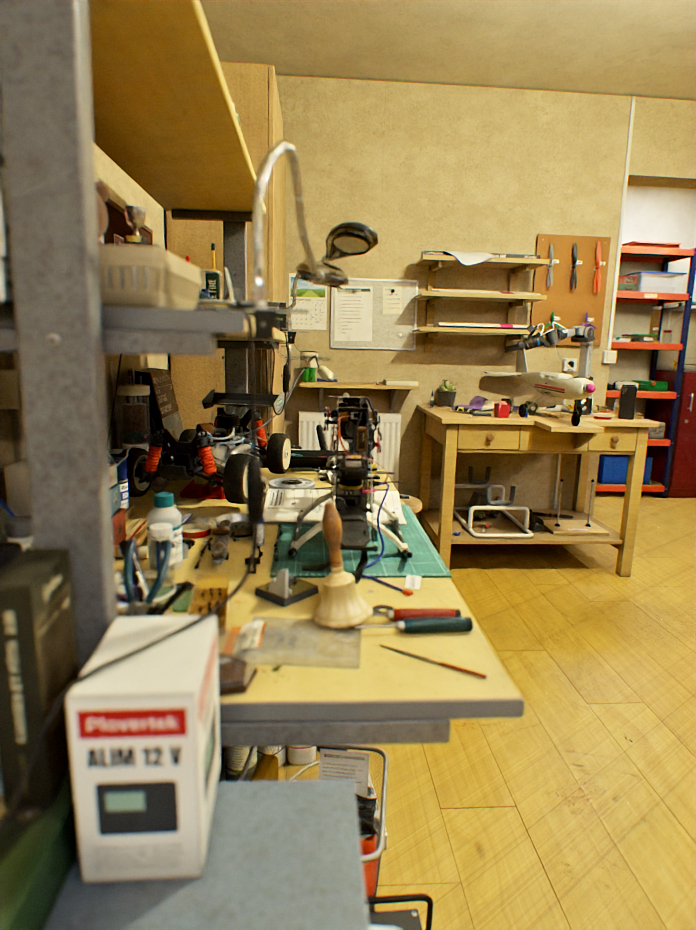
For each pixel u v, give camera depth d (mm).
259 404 1703
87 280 495
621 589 2833
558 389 2686
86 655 559
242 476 1262
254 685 649
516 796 1492
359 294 3262
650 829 1392
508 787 1523
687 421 4559
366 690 645
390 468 3363
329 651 726
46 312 497
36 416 514
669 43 2596
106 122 985
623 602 2685
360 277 3255
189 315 537
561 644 2283
